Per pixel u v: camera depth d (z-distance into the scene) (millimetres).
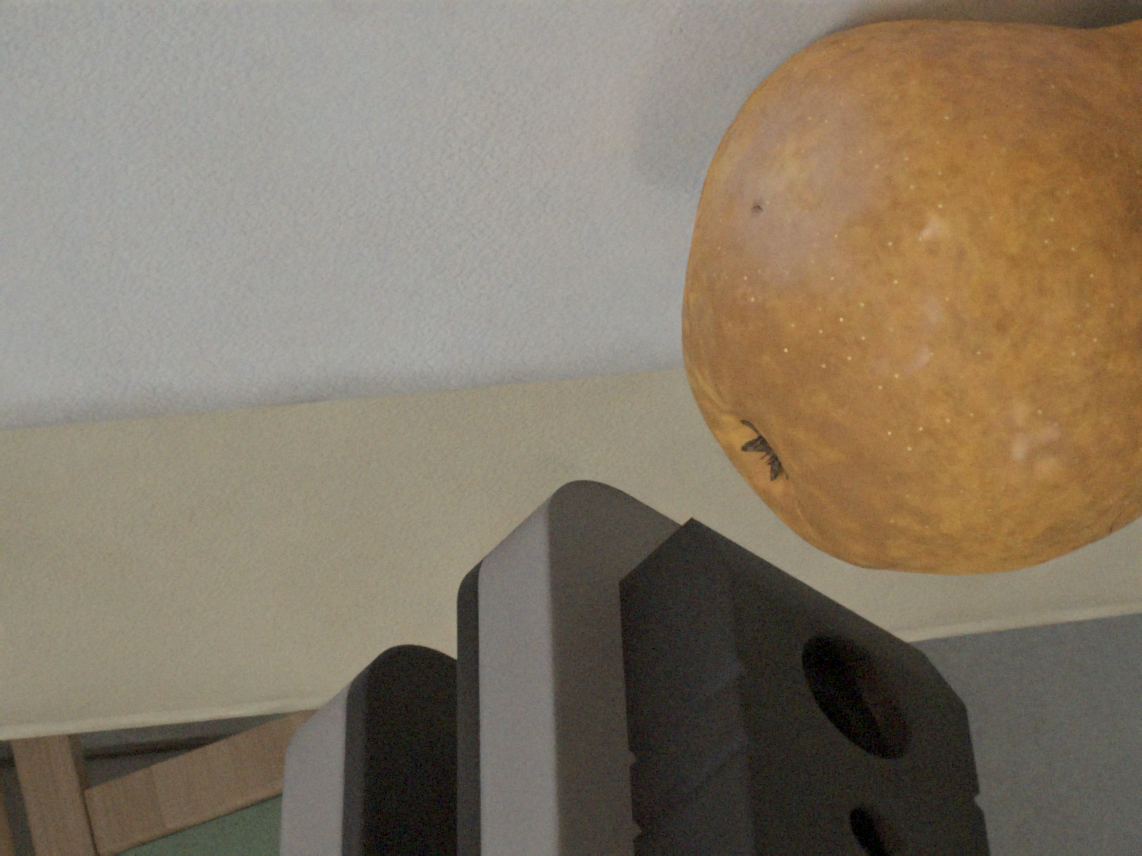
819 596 140
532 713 132
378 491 471
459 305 433
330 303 424
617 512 144
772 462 394
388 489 471
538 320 441
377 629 506
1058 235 359
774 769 125
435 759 146
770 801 124
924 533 378
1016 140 363
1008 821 1769
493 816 130
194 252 407
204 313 418
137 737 1855
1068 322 360
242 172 395
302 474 461
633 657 136
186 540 468
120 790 1689
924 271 361
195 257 407
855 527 383
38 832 1688
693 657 132
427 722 148
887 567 391
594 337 449
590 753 130
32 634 479
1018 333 360
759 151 380
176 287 412
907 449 369
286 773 149
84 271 404
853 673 136
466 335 439
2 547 456
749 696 128
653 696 133
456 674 152
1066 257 359
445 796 145
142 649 492
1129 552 559
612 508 144
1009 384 362
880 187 364
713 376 389
